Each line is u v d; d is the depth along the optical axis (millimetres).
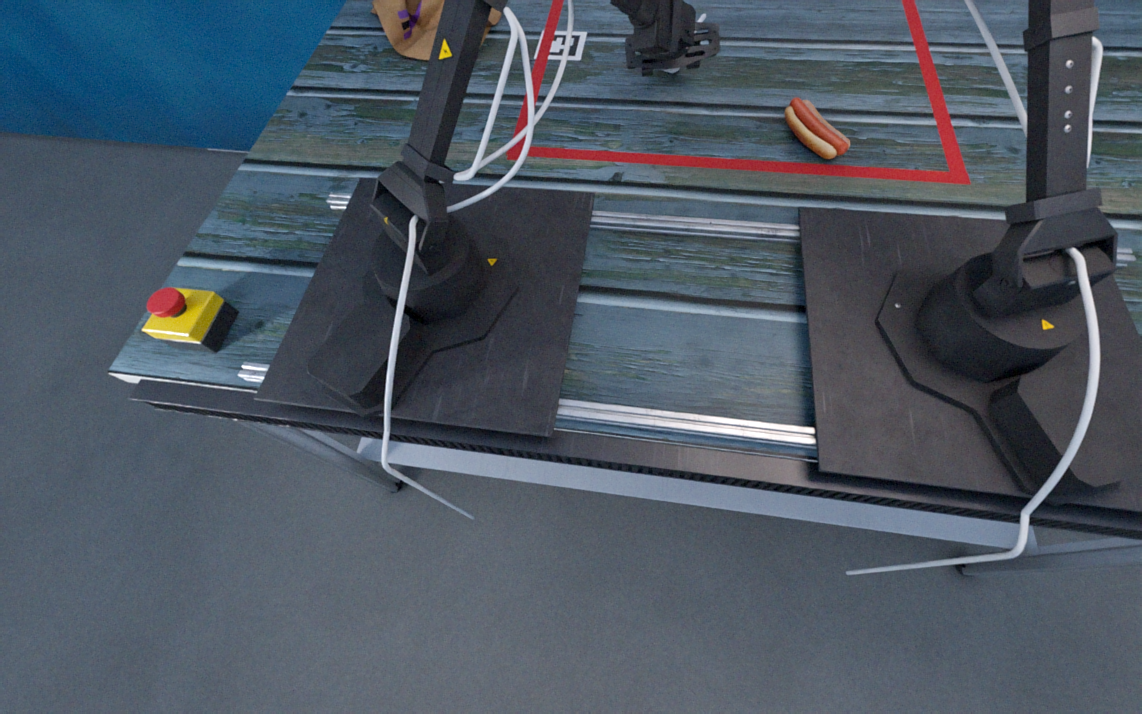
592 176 794
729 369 622
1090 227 461
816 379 581
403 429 613
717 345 639
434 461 1265
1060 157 450
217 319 671
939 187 742
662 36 631
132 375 669
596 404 589
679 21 648
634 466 586
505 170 812
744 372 619
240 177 841
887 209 728
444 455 1271
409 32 986
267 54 1753
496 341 631
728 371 621
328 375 561
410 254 485
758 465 567
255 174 842
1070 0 421
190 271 749
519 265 685
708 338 644
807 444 554
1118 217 697
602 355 642
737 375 618
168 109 2073
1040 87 442
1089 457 471
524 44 453
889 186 748
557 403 586
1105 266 470
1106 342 582
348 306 670
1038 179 461
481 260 682
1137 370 564
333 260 709
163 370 669
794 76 881
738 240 717
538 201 740
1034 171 463
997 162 758
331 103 921
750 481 573
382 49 994
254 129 2092
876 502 577
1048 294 487
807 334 639
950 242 662
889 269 647
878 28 932
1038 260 478
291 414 631
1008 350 510
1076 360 574
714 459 573
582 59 940
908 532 1123
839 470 531
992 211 715
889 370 581
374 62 974
